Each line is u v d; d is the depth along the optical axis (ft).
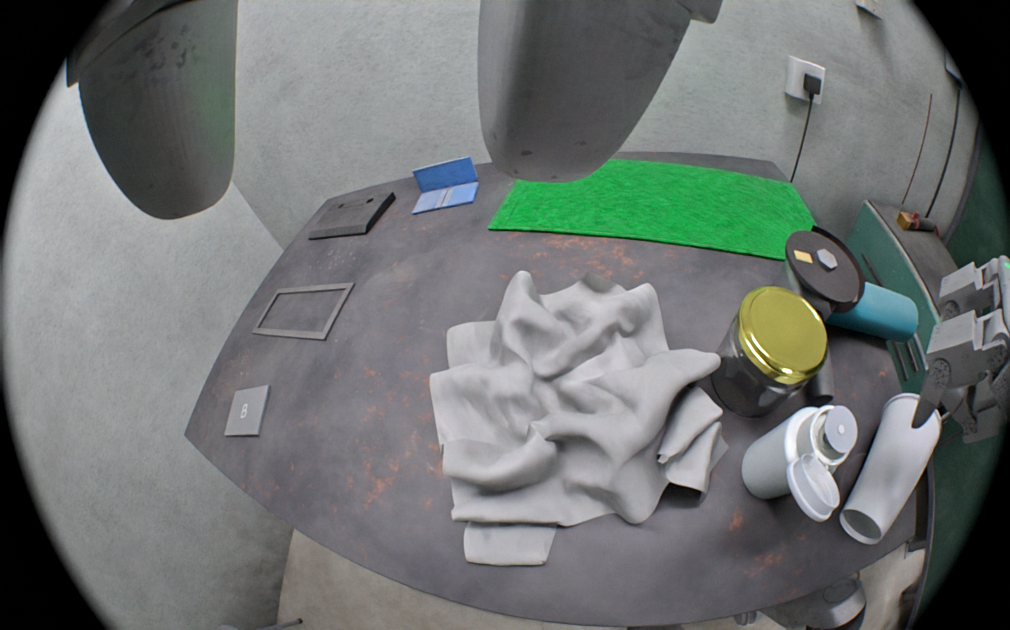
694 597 0.474
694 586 0.495
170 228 1.789
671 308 1.024
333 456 0.947
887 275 1.040
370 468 0.899
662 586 0.524
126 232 1.265
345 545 0.736
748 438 0.691
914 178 0.849
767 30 0.859
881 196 1.230
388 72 1.619
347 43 1.412
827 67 0.806
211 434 1.115
